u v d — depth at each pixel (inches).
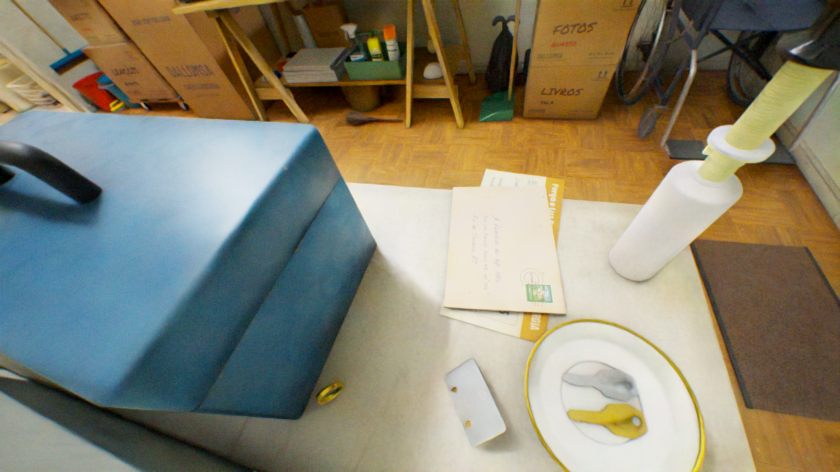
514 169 58.47
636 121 61.59
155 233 6.54
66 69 97.62
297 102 87.25
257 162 7.55
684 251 11.20
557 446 7.95
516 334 10.29
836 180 43.47
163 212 6.93
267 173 7.21
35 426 7.75
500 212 13.30
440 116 72.59
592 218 12.65
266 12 81.44
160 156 8.43
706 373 8.85
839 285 37.80
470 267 11.92
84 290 5.86
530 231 12.49
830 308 36.27
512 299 10.87
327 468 8.84
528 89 61.46
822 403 31.15
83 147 9.50
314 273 9.16
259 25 80.97
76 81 99.14
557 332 9.52
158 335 5.10
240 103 79.87
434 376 9.92
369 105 76.95
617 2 46.50
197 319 5.69
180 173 7.77
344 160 67.88
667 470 7.37
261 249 6.95
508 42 65.79
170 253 6.11
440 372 9.97
